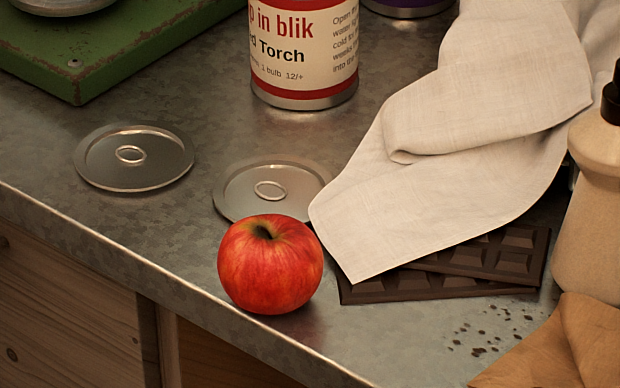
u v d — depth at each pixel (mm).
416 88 1251
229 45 1394
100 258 1207
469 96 1228
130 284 1198
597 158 1052
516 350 1090
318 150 1274
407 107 1247
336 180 1232
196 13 1388
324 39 1279
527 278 1135
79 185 1243
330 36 1280
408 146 1231
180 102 1328
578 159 1063
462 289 1138
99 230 1201
